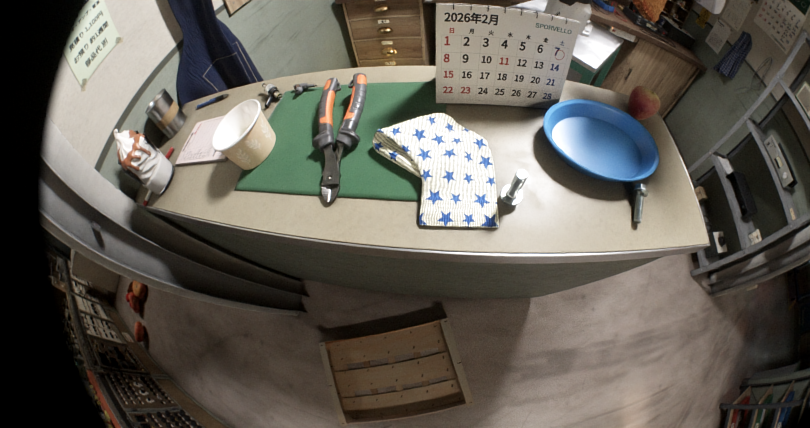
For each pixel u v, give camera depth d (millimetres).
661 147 315
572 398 818
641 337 930
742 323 823
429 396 839
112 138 148
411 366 901
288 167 272
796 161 359
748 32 505
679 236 242
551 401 820
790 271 890
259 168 271
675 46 1010
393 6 1104
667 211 259
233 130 263
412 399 828
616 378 841
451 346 888
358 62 1444
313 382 823
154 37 192
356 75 305
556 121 311
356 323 981
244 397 701
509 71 288
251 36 569
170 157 285
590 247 237
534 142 300
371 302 1032
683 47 1073
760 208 672
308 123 306
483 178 267
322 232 237
